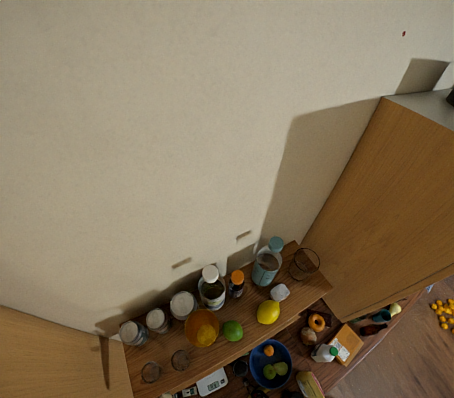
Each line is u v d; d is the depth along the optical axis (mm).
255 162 306
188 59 165
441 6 253
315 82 251
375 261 475
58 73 127
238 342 475
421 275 370
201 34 156
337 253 597
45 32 108
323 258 667
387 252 437
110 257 295
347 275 582
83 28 117
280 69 214
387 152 373
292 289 572
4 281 222
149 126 191
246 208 387
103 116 164
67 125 154
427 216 335
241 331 465
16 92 120
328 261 647
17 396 213
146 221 280
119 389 454
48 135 150
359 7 198
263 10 162
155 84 167
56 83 130
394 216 399
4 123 127
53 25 107
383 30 237
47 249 226
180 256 394
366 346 1013
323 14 187
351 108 329
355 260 537
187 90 184
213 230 385
